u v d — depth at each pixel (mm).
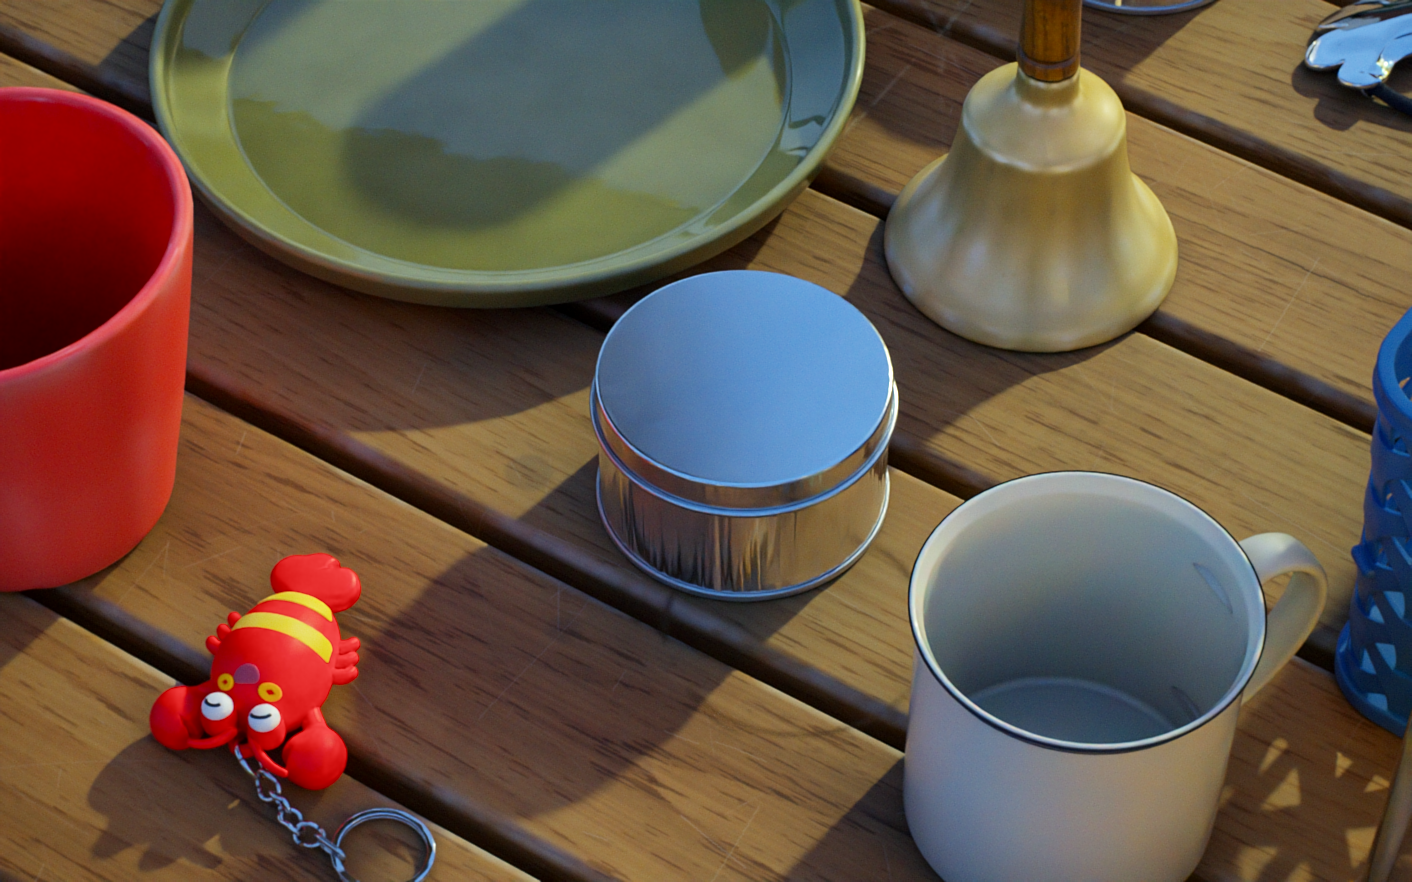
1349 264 887
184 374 799
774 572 799
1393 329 711
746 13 948
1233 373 871
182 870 751
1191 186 907
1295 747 775
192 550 818
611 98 923
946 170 867
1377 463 718
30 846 756
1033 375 858
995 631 767
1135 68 941
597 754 775
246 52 938
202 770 771
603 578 815
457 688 788
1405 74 940
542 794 767
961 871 737
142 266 809
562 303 859
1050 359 862
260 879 750
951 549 726
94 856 754
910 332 869
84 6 962
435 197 896
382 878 750
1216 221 898
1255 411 849
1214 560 724
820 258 888
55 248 823
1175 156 916
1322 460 838
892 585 810
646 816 762
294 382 857
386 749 776
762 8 950
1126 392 854
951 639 756
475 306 855
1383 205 907
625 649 796
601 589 818
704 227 882
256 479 834
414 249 882
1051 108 837
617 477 797
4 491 763
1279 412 849
